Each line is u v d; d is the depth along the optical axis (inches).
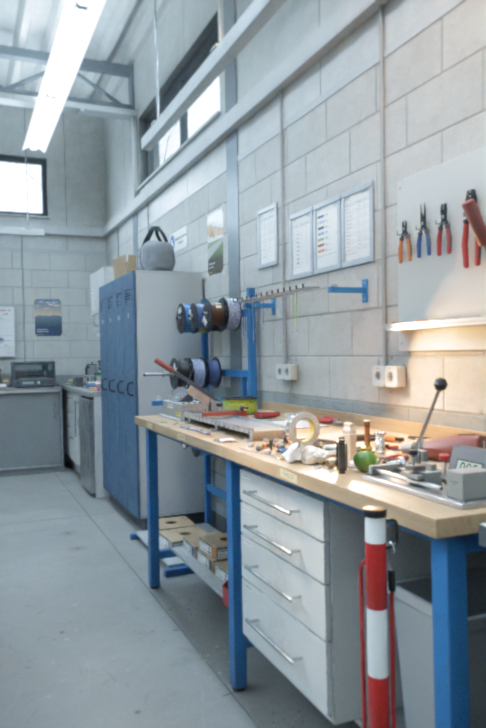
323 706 72.12
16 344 289.27
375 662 50.86
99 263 304.20
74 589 137.15
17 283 290.58
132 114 245.82
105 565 152.18
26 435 271.22
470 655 60.85
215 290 176.92
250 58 152.36
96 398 222.18
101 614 123.71
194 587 136.74
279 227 140.75
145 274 177.73
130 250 263.16
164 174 209.64
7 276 288.97
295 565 77.30
